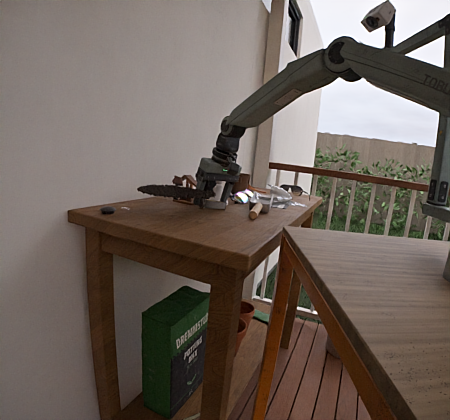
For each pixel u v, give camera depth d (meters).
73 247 0.706
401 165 5.313
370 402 0.198
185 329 0.817
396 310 0.284
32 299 0.607
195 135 1.166
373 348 0.217
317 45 3.330
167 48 0.898
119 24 0.694
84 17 0.593
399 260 0.460
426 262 0.460
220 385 0.586
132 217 0.654
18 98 0.503
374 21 0.731
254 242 0.564
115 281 0.873
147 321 0.777
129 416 0.801
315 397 1.228
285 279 0.628
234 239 0.570
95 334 0.726
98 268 0.679
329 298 0.319
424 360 0.200
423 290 0.339
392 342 0.225
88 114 0.678
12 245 0.547
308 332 1.782
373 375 0.201
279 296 0.636
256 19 1.512
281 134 2.366
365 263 0.431
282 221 0.784
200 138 1.206
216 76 1.230
